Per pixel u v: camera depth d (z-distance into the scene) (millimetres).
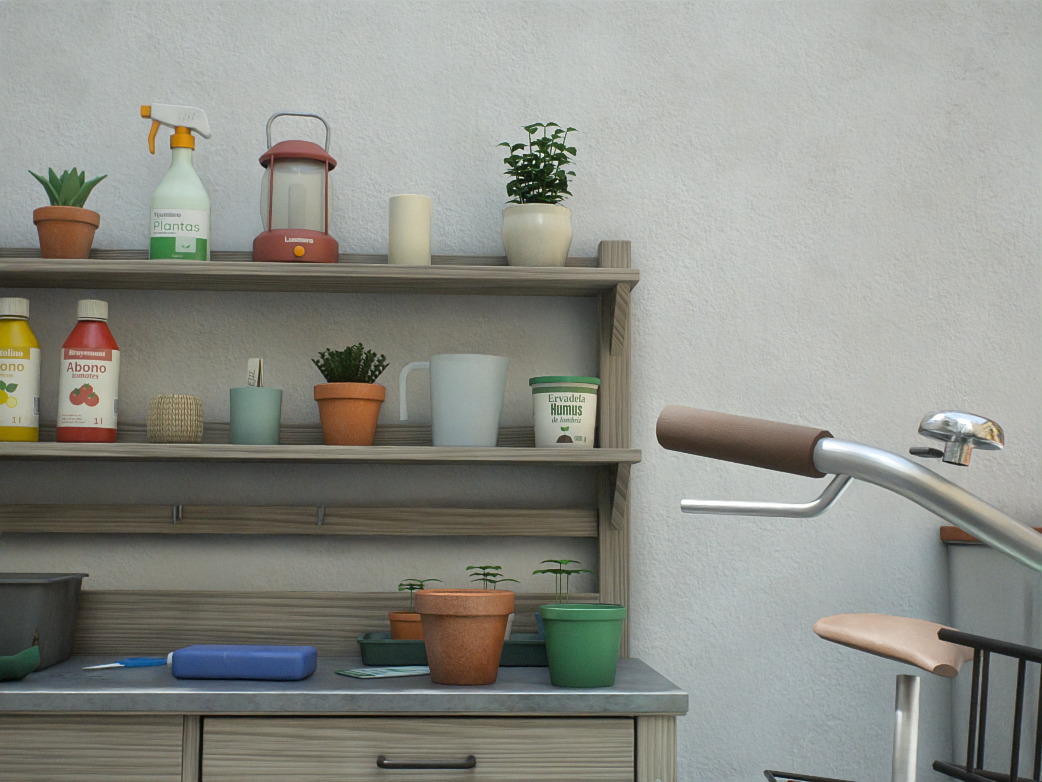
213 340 2155
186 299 2159
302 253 2009
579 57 2221
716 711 2142
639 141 2214
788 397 2190
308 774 1636
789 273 2207
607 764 1653
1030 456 2200
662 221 2205
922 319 2211
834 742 2147
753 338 2195
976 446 887
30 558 2114
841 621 1548
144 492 2130
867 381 2198
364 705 1632
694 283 2198
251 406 2011
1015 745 739
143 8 2195
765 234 2211
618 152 2211
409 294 2176
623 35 2228
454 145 2199
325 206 2049
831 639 1542
